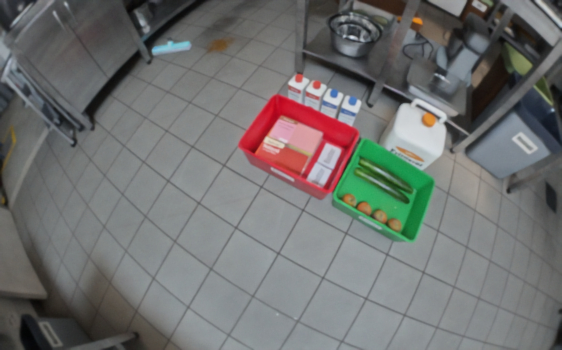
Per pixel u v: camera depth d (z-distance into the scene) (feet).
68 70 2.526
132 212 3.091
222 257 2.886
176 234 2.988
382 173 3.159
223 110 3.754
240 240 2.975
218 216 3.102
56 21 1.779
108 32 2.913
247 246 2.946
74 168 3.383
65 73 2.493
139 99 3.938
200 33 4.666
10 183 3.231
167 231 3.000
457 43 2.931
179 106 3.819
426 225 3.009
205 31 4.687
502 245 2.792
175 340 2.403
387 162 3.123
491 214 3.016
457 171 3.324
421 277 2.734
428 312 2.521
